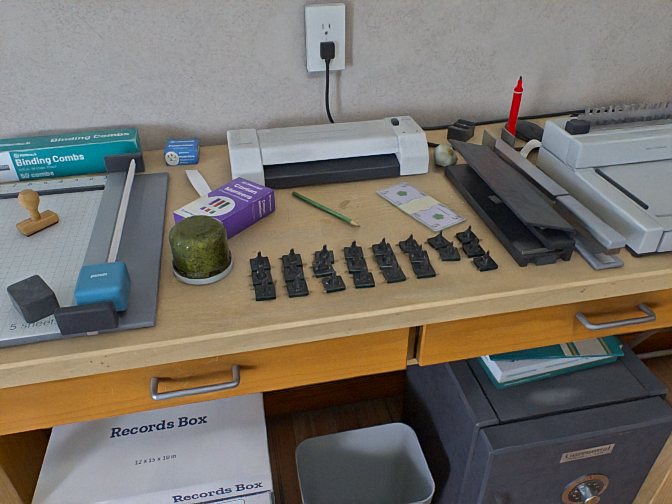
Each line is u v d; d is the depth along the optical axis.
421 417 1.403
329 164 0.990
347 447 1.285
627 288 0.780
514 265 0.788
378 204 0.933
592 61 1.225
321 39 1.050
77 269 0.759
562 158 0.946
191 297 0.732
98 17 0.975
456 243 0.835
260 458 0.963
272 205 0.903
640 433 1.061
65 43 0.988
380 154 1.019
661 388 1.115
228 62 1.064
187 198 0.952
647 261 0.795
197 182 0.971
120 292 0.656
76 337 0.670
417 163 1.003
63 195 0.930
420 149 0.997
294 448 1.578
